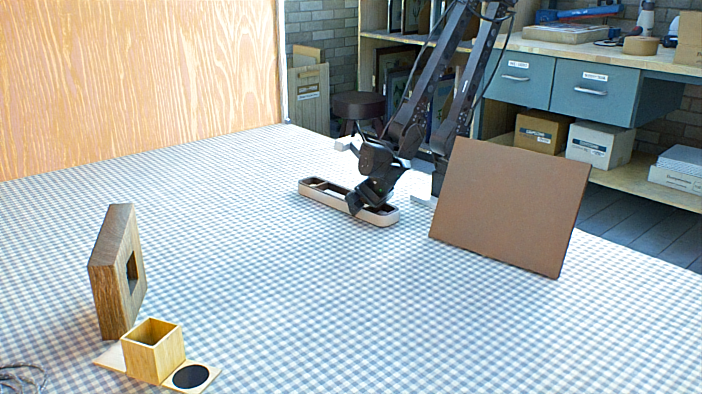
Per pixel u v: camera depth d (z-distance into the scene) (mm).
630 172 2959
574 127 3065
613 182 2826
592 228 2929
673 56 2601
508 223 1177
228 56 1915
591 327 979
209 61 1875
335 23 4507
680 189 2738
